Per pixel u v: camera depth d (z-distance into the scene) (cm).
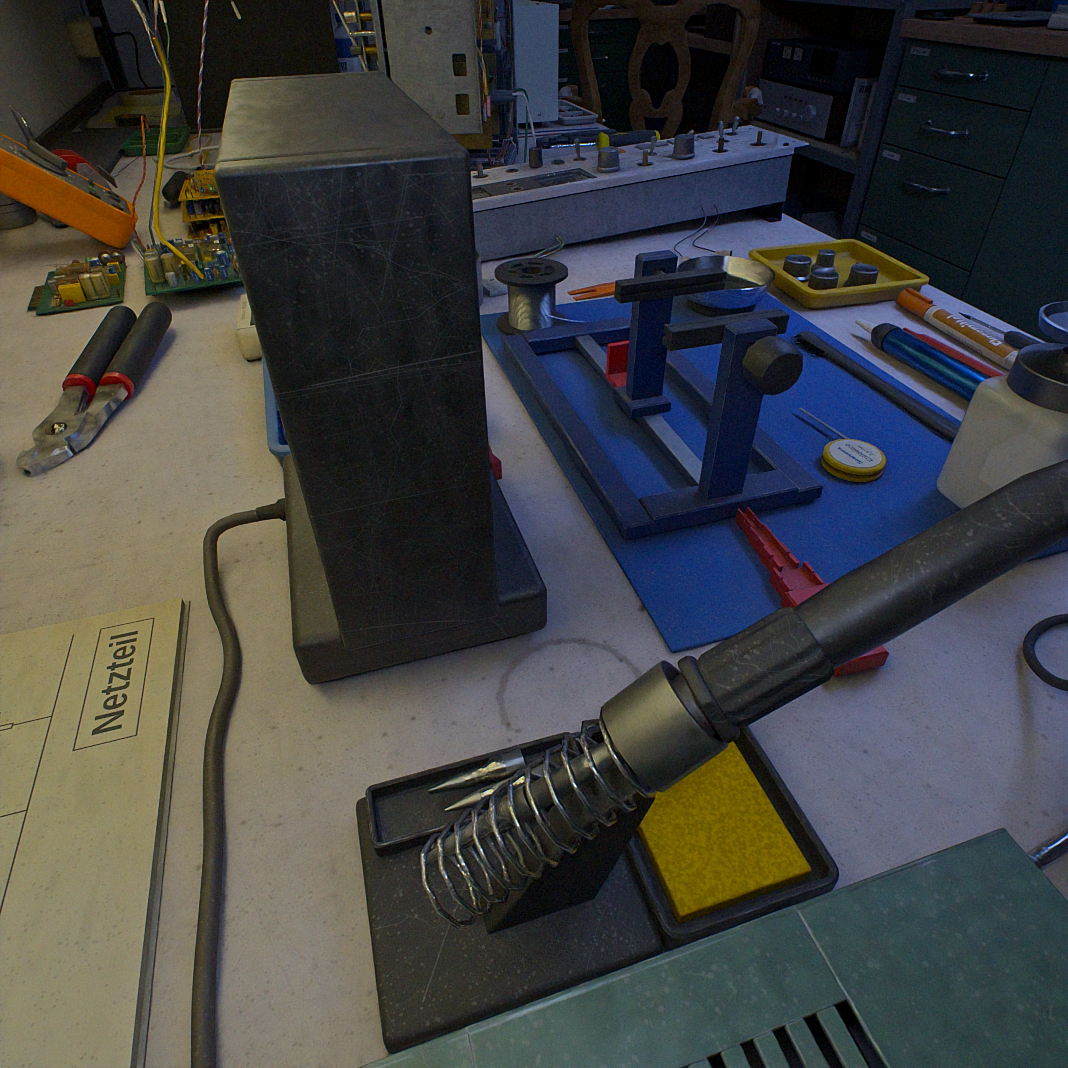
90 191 73.4
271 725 29.5
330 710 30.1
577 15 185.8
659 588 35.1
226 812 26.5
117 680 30.7
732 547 37.4
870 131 201.8
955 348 55.9
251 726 29.5
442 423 23.0
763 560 36.3
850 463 41.6
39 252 77.6
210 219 83.4
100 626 33.2
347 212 18.3
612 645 32.6
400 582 26.6
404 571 26.4
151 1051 20.8
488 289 65.4
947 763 27.7
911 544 17.0
